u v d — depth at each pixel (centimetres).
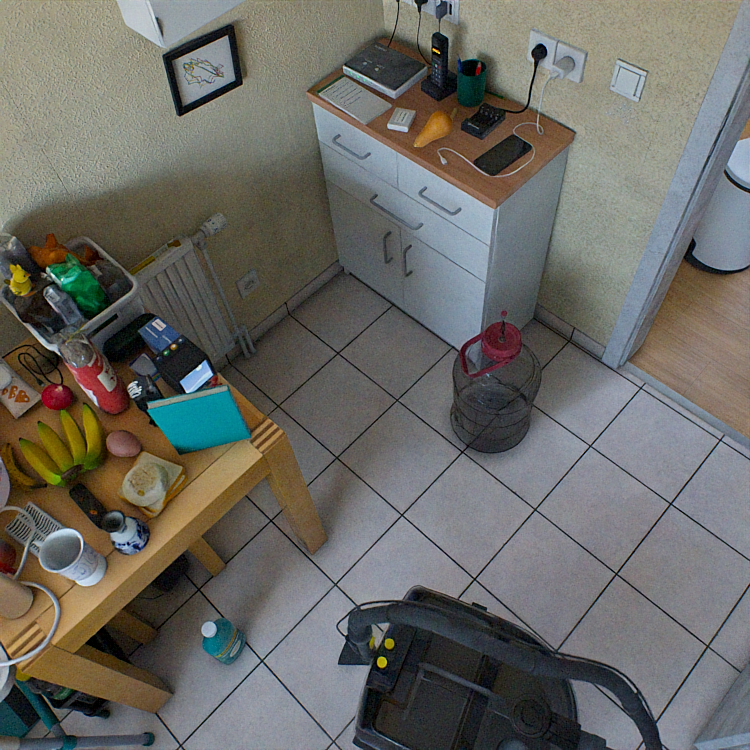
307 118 213.5
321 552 216.9
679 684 190.6
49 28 142.2
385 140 191.6
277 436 155.1
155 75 166.3
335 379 250.4
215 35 169.7
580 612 202.3
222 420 146.2
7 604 131.1
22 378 168.1
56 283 157.1
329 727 190.6
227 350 242.9
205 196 200.9
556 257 229.2
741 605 200.4
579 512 218.2
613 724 186.5
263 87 193.3
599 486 222.3
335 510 223.9
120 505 148.7
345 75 206.8
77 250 176.7
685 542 211.1
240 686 197.7
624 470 224.8
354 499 225.5
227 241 219.0
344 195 230.8
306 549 216.2
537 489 223.2
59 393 159.1
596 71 171.4
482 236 190.2
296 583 212.2
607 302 225.8
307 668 199.1
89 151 165.1
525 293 236.6
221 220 203.5
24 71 143.5
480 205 181.8
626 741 184.2
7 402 159.9
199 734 191.8
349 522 221.5
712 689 189.4
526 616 202.7
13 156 152.1
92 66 153.6
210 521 152.4
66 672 144.0
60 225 170.9
